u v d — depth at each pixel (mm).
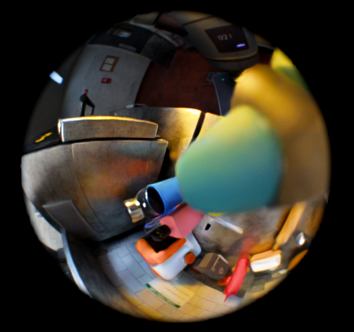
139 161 248
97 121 116
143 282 159
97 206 191
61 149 69
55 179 65
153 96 1744
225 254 212
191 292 128
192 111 250
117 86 1578
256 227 148
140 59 1302
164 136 353
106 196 208
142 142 223
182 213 218
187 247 279
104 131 139
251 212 166
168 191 160
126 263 235
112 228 282
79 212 133
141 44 451
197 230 302
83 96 83
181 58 981
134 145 210
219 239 214
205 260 199
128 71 1432
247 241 160
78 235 129
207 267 161
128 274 175
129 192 275
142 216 124
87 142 116
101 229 231
